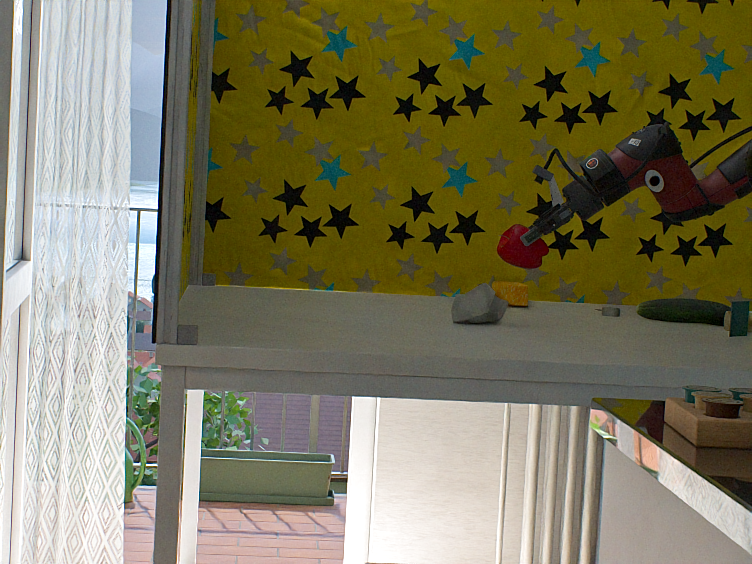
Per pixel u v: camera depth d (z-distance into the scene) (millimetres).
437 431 3880
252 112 3590
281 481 5540
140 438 5424
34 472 4032
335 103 3603
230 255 3607
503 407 3886
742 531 1100
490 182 3642
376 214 3627
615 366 2366
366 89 3606
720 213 3689
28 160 3794
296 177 3607
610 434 1537
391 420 3872
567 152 3652
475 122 3631
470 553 3905
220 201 3597
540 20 3627
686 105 3666
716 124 3675
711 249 3693
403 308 3226
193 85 3292
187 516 3593
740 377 2382
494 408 3885
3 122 2999
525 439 3895
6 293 3102
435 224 3639
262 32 3580
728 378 2381
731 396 1403
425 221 3636
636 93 3655
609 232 3671
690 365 2407
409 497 3887
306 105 3598
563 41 3634
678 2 3649
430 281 3646
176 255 2305
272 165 3601
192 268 3573
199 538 4956
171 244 2310
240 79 3583
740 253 3699
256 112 3590
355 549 3988
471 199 3641
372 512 3926
